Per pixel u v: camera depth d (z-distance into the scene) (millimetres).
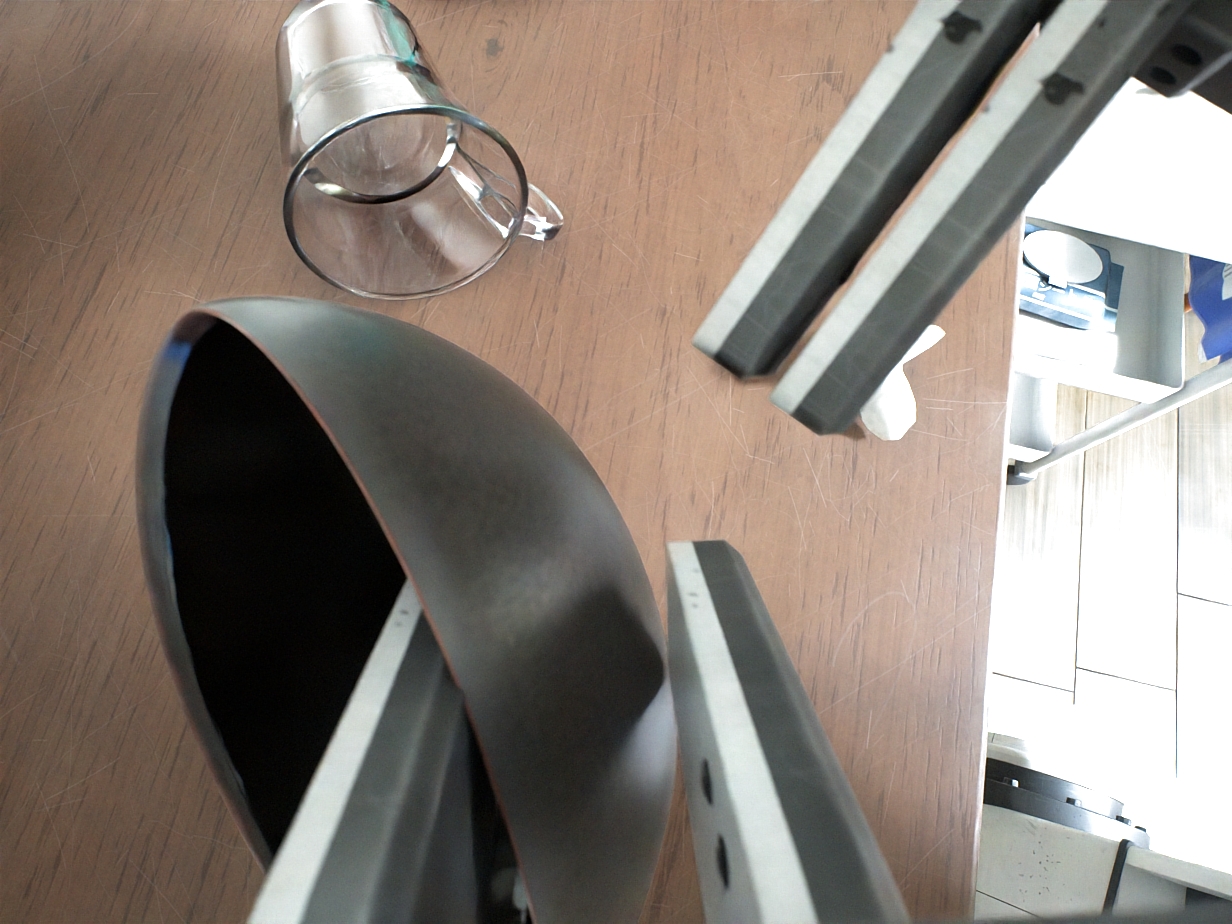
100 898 238
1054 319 903
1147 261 948
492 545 77
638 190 321
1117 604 1172
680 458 290
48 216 300
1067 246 890
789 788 54
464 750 69
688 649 76
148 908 238
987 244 77
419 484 75
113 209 303
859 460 295
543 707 77
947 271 78
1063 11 70
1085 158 628
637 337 303
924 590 282
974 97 82
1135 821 922
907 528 289
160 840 244
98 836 243
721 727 61
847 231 81
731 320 87
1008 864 454
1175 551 1202
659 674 100
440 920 56
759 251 84
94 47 322
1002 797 474
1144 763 942
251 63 325
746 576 87
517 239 311
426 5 340
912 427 300
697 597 81
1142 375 904
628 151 326
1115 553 1194
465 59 333
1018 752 493
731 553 91
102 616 261
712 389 299
